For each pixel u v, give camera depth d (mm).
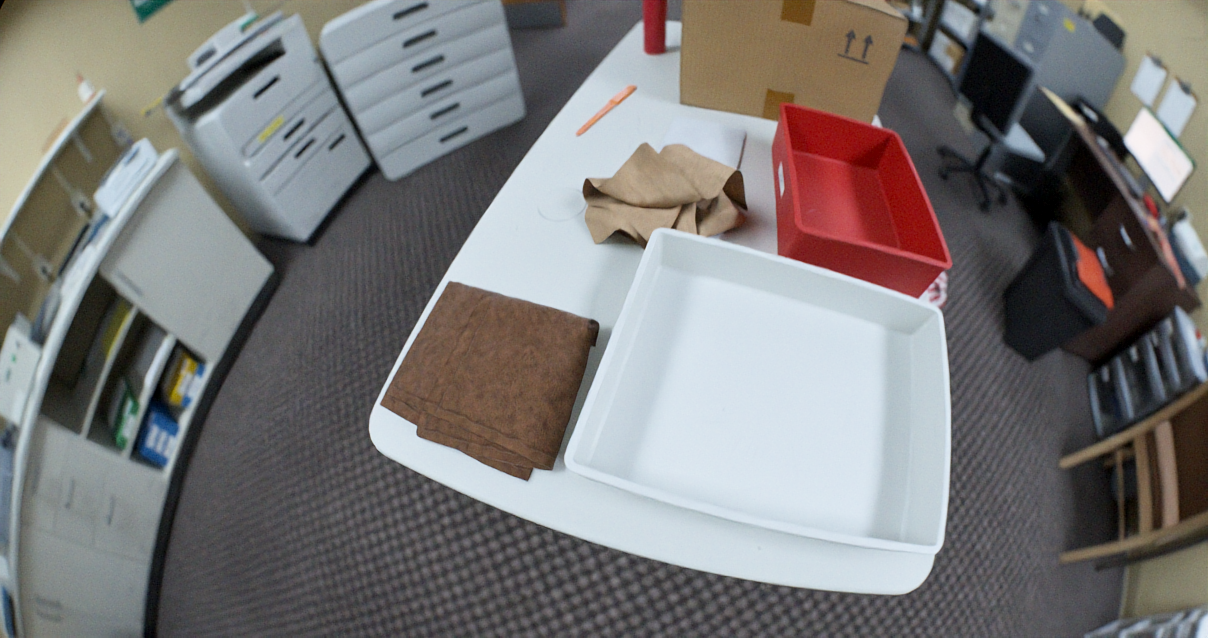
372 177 1821
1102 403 861
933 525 237
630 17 2892
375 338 1290
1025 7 951
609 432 350
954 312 1218
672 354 386
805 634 760
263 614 747
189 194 865
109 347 628
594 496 324
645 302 416
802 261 396
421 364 383
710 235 446
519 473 329
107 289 751
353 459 1061
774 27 456
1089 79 817
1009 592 664
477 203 1611
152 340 921
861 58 446
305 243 1607
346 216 1671
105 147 558
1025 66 821
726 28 481
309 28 1459
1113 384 868
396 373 384
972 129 1885
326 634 755
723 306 410
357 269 1473
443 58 1444
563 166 551
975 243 1400
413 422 360
